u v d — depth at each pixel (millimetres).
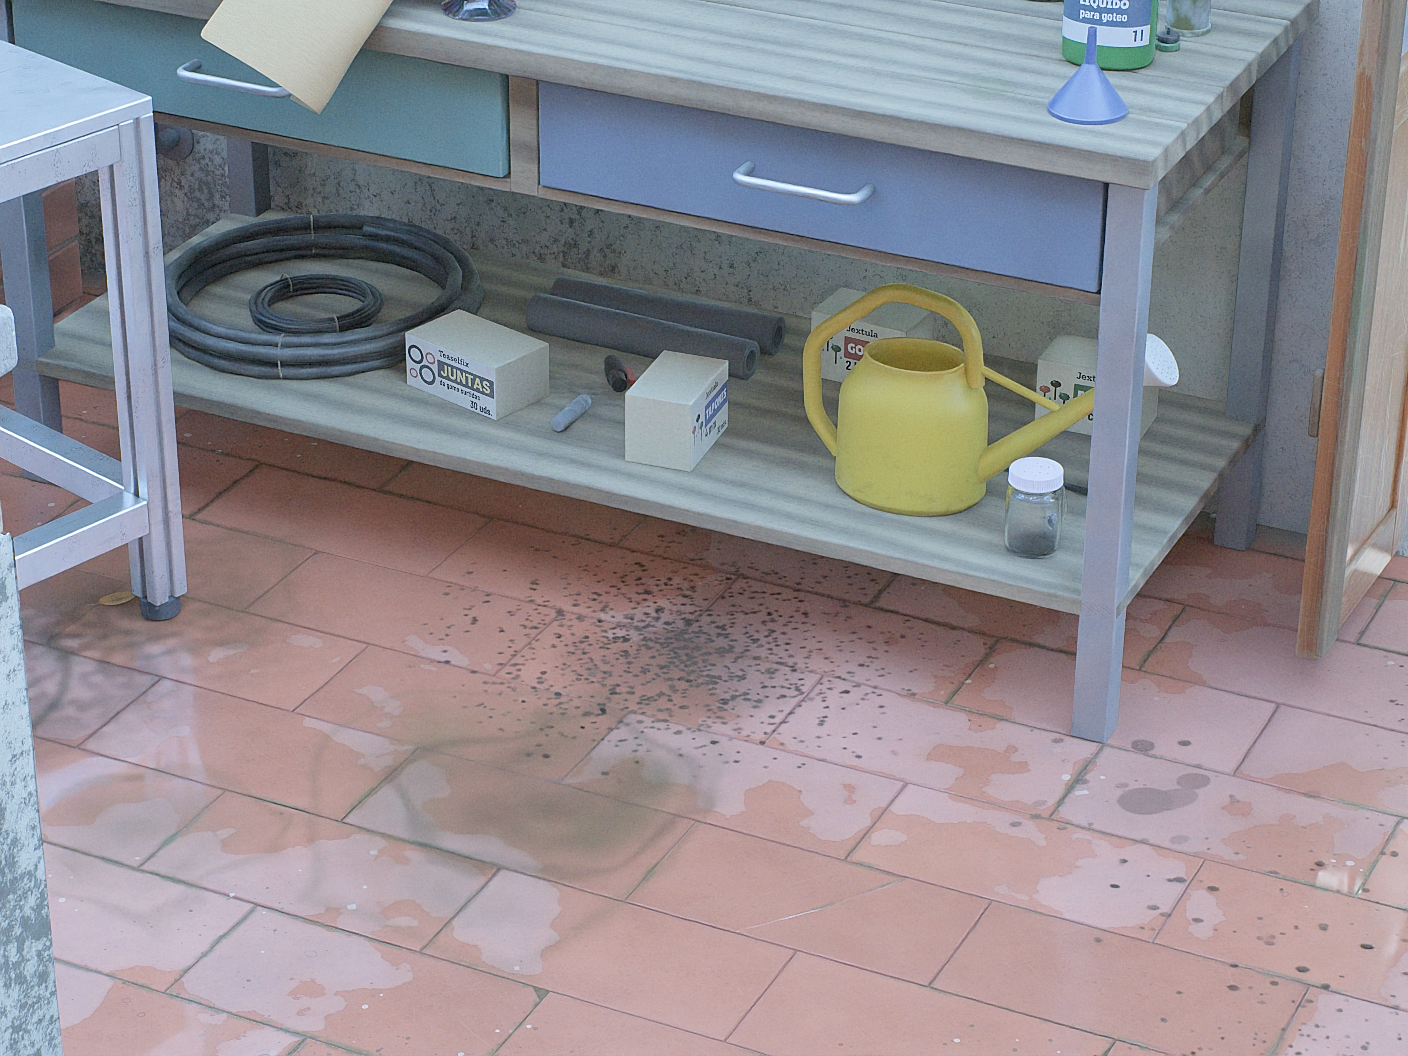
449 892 2997
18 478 3696
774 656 3369
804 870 3033
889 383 3267
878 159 3070
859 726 3252
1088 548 3143
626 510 3641
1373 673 3349
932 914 2974
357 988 2870
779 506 3326
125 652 3365
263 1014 2836
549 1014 2839
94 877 3014
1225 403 3540
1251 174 3385
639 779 3165
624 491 3352
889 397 3265
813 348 3319
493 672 3336
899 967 2903
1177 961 2914
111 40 3394
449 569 3521
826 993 2869
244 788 3145
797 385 3569
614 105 3168
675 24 3220
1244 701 3299
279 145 3367
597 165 3204
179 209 4089
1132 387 3054
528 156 3243
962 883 3017
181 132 4033
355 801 3127
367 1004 2850
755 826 3095
